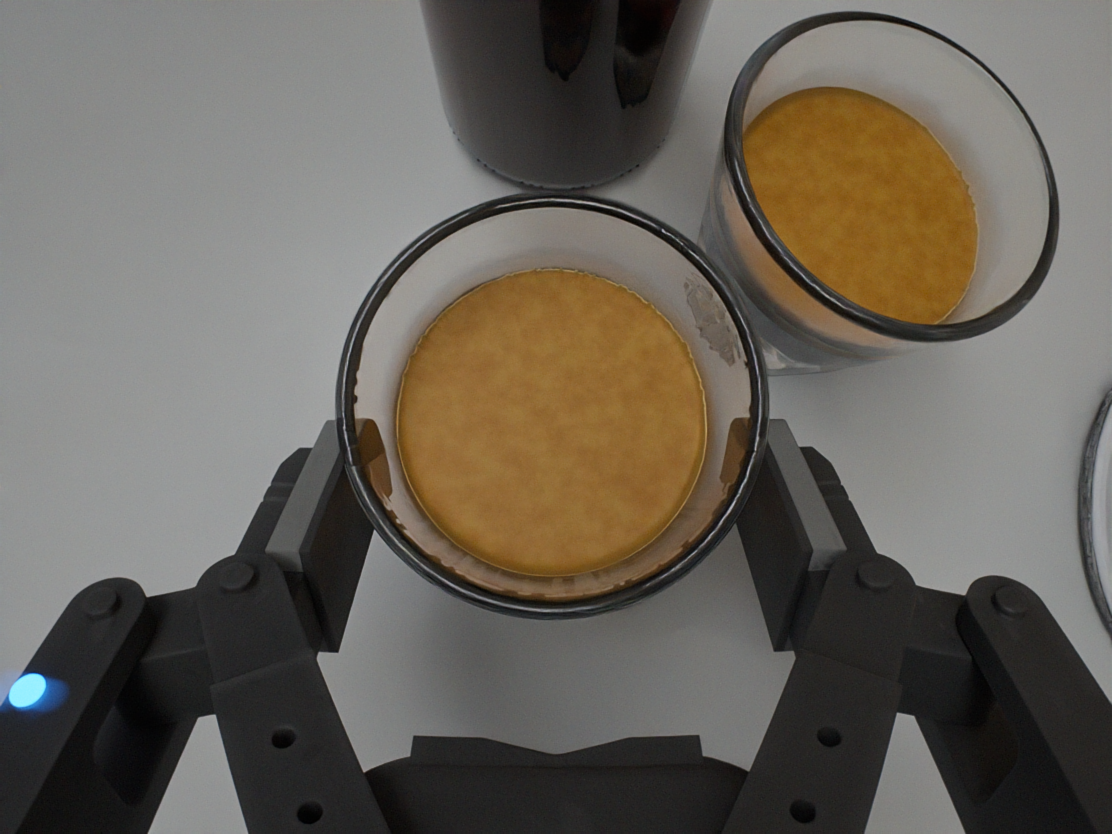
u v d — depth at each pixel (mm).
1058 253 209
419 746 72
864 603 86
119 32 218
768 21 221
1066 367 203
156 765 85
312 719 67
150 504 191
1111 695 185
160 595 93
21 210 206
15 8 221
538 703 184
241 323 200
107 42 217
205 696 90
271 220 206
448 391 142
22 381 196
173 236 205
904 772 182
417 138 211
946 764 87
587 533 137
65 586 186
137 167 209
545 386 142
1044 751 67
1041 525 194
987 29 224
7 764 63
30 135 211
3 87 215
